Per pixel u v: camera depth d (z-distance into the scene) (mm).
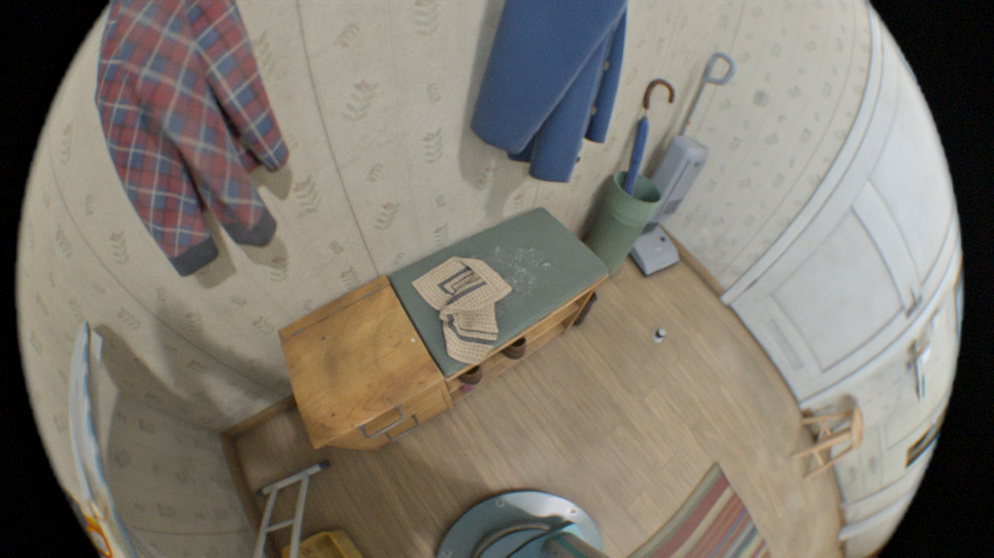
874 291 380
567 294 689
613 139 861
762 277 994
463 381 753
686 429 887
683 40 602
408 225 647
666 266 1331
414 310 638
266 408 782
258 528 526
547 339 1043
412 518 702
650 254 1306
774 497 615
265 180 356
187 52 90
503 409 940
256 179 343
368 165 470
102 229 131
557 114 441
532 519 689
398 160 501
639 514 710
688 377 1016
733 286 1163
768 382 978
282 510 627
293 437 798
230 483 568
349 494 719
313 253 529
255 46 195
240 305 474
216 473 529
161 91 81
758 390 959
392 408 518
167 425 415
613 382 1008
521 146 493
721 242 1151
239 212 245
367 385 536
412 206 611
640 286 1279
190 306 374
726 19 516
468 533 656
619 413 937
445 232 745
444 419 908
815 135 476
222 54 137
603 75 421
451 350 580
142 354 303
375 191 522
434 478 789
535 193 849
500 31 334
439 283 680
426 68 386
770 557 393
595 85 398
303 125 338
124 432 201
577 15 280
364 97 367
